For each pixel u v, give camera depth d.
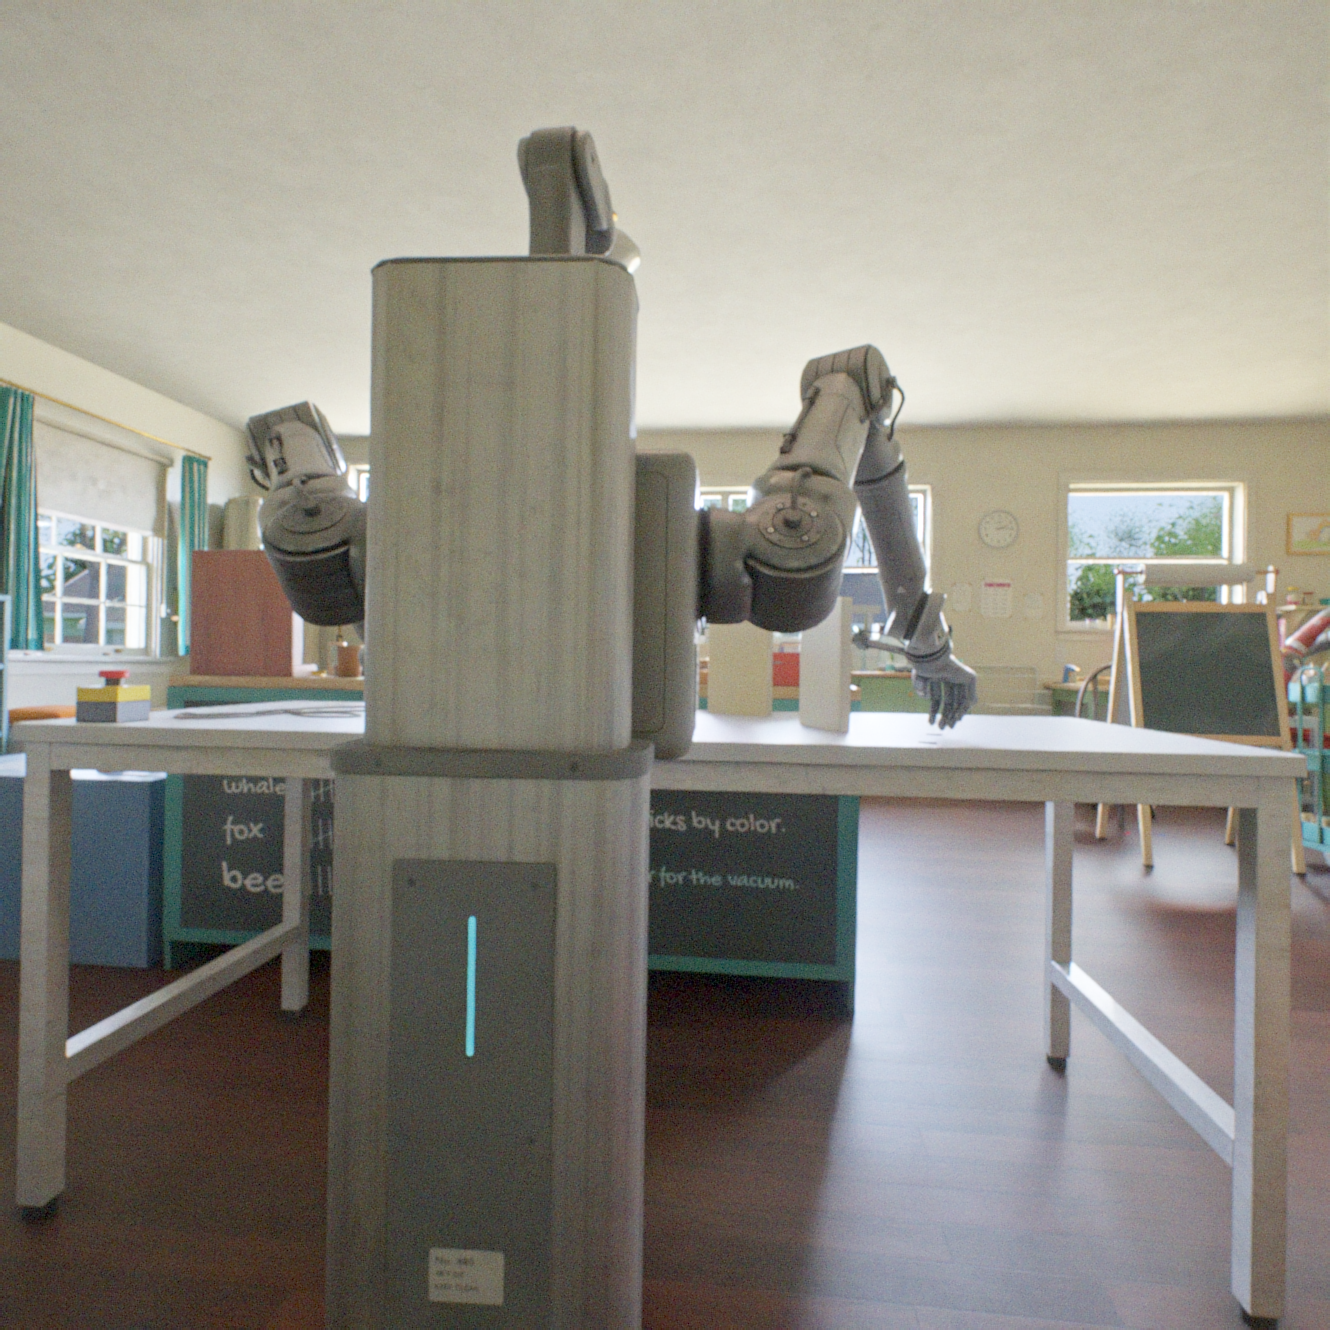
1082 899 2.930
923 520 6.057
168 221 3.277
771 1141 1.406
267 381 5.153
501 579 0.509
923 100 2.508
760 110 2.566
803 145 2.734
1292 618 5.615
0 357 4.303
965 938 2.484
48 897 1.182
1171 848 3.806
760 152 2.775
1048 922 1.708
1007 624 5.878
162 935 2.197
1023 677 5.864
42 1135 1.179
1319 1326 1.026
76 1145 1.362
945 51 2.308
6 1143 1.364
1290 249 3.351
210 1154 1.343
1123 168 2.831
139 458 5.231
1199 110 2.533
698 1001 1.986
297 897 1.853
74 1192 1.242
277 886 2.092
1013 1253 1.145
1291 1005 2.020
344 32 2.274
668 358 4.655
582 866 0.490
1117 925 2.636
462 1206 0.491
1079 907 2.830
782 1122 1.465
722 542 0.670
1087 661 5.814
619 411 0.516
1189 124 2.598
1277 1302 1.011
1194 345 4.348
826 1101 1.538
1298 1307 1.056
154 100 2.565
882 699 5.397
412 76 2.441
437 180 2.968
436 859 0.495
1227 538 5.813
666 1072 1.638
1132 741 1.174
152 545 5.429
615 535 0.515
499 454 0.509
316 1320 1.009
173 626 5.602
